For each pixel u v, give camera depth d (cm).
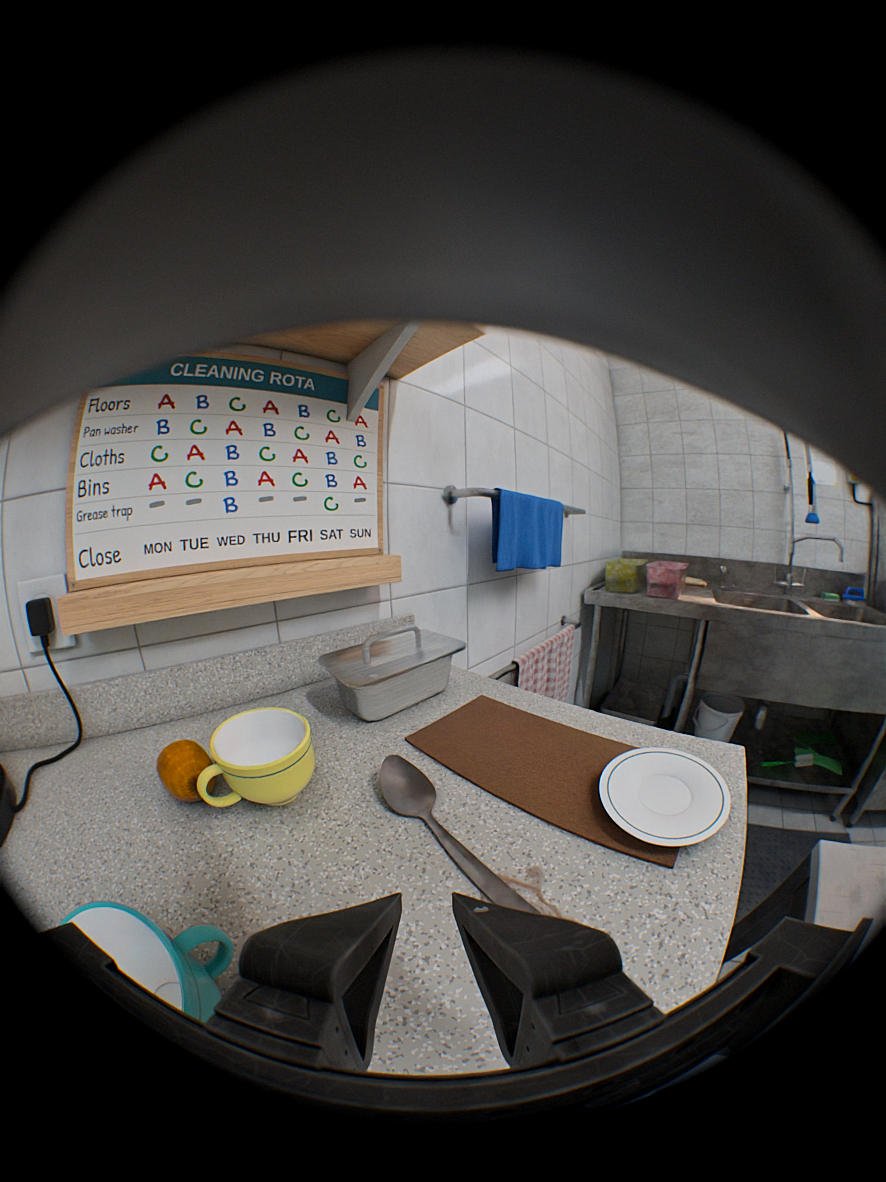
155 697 23.8
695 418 122.1
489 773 24.0
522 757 25.9
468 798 21.4
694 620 140.4
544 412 87.1
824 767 51.0
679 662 147.7
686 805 15.5
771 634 68.2
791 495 86.8
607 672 176.9
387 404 46.8
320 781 22.1
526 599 86.7
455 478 61.0
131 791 12.9
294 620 39.9
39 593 11.8
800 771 58.1
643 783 19.2
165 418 21.8
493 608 75.0
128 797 12.1
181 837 11.5
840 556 62.0
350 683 28.5
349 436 41.4
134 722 21.1
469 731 30.6
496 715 33.6
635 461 152.4
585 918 9.6
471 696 38.9
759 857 44.3
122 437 18.2
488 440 67.6
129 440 19.0
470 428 62.7
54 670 12.6
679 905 8.2
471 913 5.6
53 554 13.7
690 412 123.2
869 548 58.3
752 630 73.4
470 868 14.4
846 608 64.7
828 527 77.9
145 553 23.0
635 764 21.3
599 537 133.8
